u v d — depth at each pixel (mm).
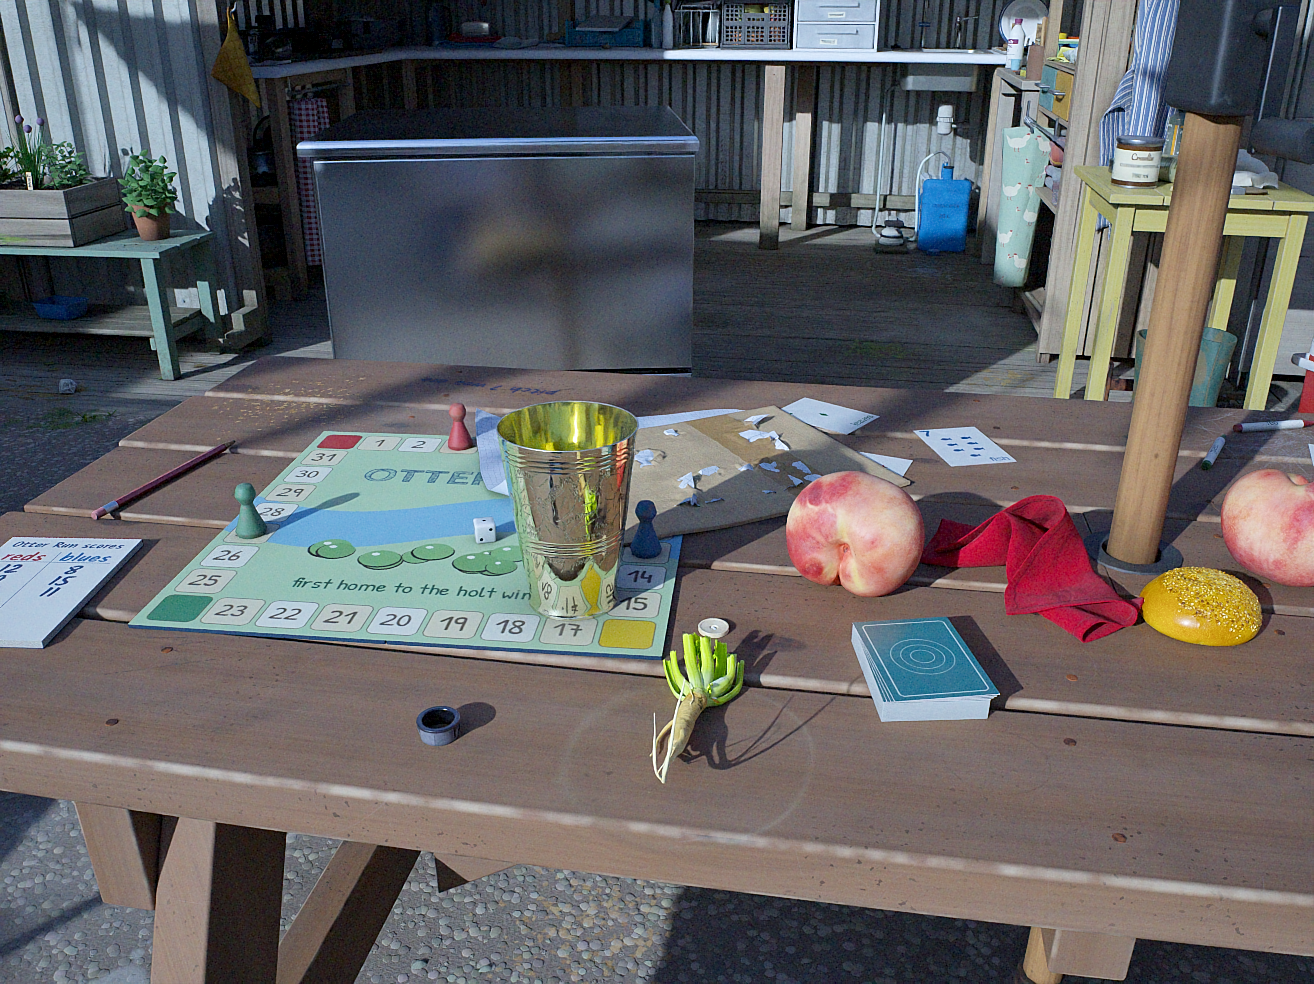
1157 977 1370
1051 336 3623
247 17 5234
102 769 612
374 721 641
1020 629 731
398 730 633
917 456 1006
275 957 751
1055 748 615
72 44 3560
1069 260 3514
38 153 3487
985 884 536
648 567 806
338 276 2292
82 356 3796
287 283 4441
